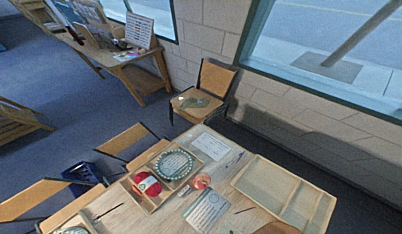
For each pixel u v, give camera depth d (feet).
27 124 5.025
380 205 4.051
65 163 4.831
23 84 7.580
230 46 3.179
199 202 2.179
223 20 2.814
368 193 4.165
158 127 5.788
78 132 5.633
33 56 9.496
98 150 2.687
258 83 3.508
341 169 4.079
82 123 5.918
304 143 4.192
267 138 5.267
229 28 2.865
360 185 4.108
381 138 2.707
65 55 9.583
